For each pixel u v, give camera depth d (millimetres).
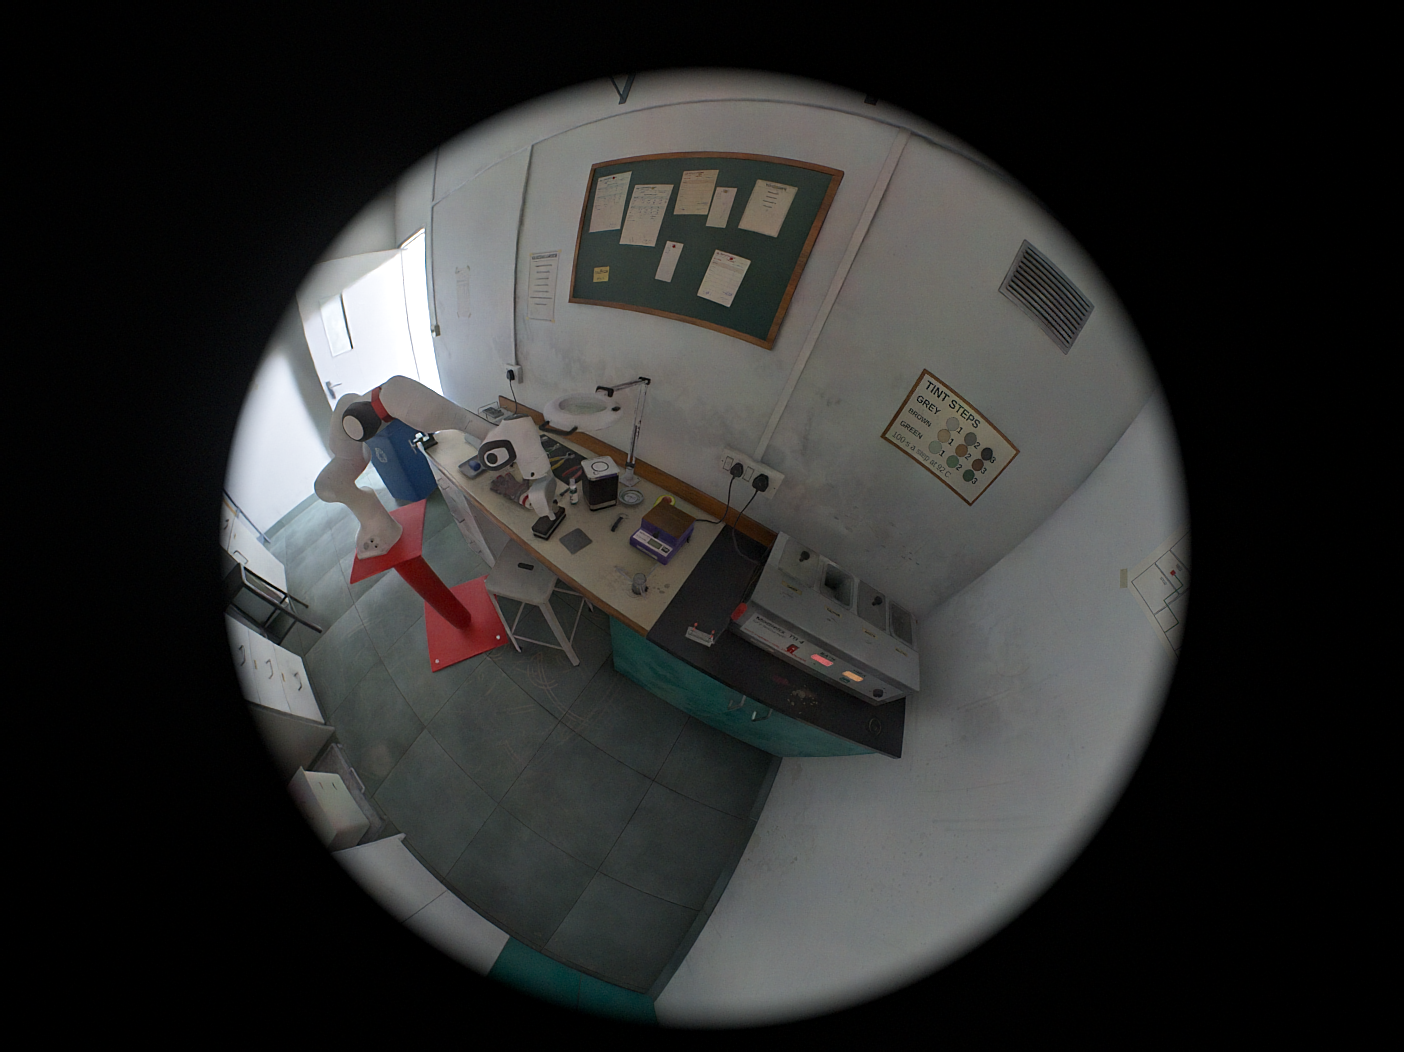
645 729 1165
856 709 639
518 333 819
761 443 751
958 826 251
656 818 875
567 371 869
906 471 605
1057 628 297
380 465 1140
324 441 899
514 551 906
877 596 649
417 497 1446
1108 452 206
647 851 750
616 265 524
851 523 786
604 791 902
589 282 583
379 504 521
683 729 1215
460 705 899
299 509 817
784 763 1086
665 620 684
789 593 618
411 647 937
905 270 305
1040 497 404
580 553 738
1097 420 199
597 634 1423
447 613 990
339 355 654
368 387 1071
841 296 415
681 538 797
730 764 1140
